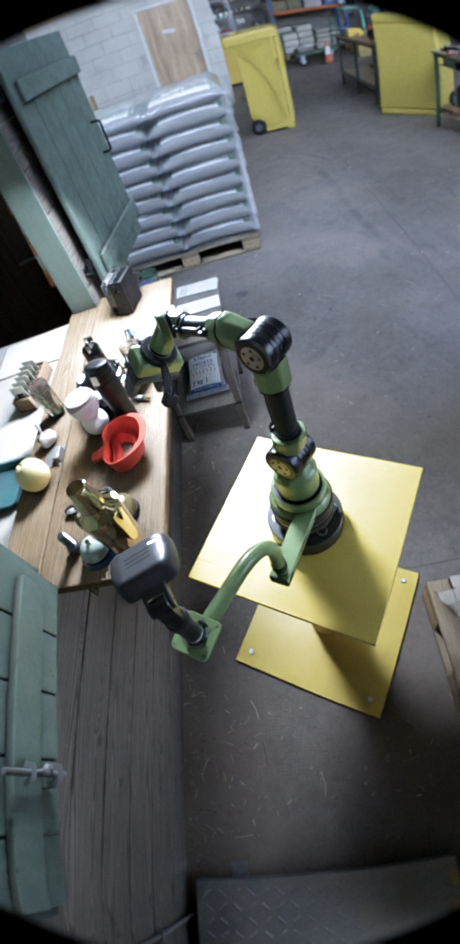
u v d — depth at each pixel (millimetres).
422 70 4216
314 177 4124
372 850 1182
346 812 1265
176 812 1295
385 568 922
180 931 1071
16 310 2205
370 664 1502
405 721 1377
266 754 1429
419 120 4562
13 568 761
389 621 1571
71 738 898
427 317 2487
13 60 1025
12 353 1632
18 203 1253
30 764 573
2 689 624
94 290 1587
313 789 1329
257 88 5021
